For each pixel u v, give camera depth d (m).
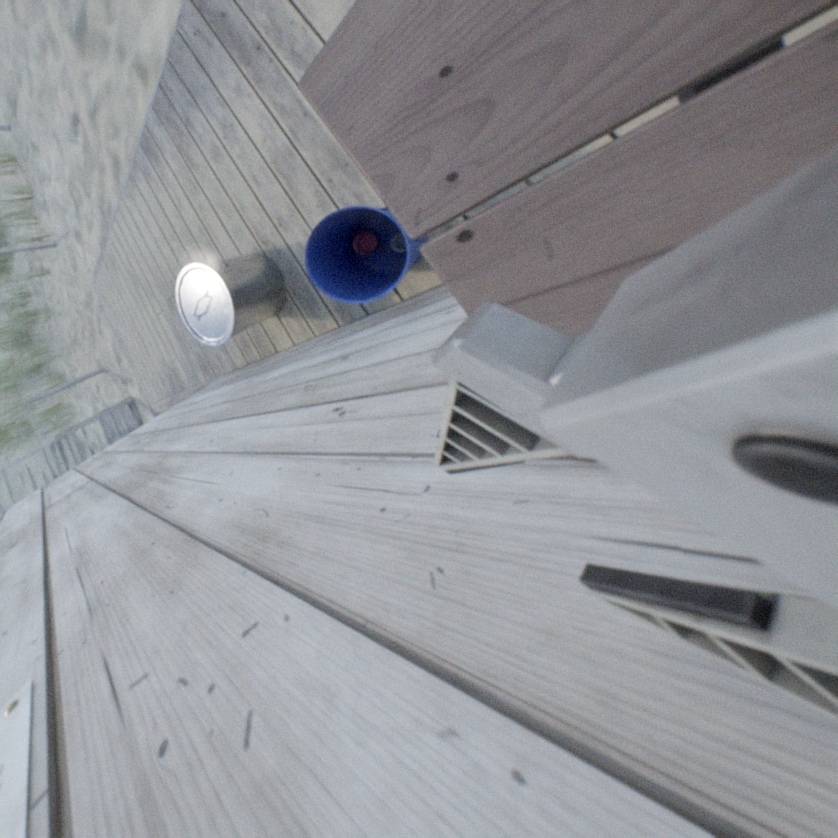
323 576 0.173
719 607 0.050
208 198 1.688
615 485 0.140
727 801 0.067
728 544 0.104
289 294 1.447
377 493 0.214
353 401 0.405
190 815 0.108
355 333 0.927
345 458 0.280
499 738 0.090
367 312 1.183
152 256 2.399
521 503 0.154
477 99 0.149
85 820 0.122
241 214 1.530
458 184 0.164
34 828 0.129
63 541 0.467
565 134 0.132
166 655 0.177
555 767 0.081
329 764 0.103
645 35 0.111
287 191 1.287
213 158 1.569
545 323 0.153
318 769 0.103
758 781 0.067
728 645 0.051
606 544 0.121
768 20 0.095
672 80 0.110
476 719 0.096
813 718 0.070
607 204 0.129
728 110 0.104
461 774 0.088
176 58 1.568
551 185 0.139
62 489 0.949
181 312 1.476
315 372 0.694
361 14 0.175
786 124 0.098
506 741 0.089
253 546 0.228
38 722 0.178
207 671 0.155
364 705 0.112
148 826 0.111
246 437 0.494
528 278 0.153
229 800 0.107
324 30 1.004
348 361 0.633
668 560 0.107
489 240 0.161
